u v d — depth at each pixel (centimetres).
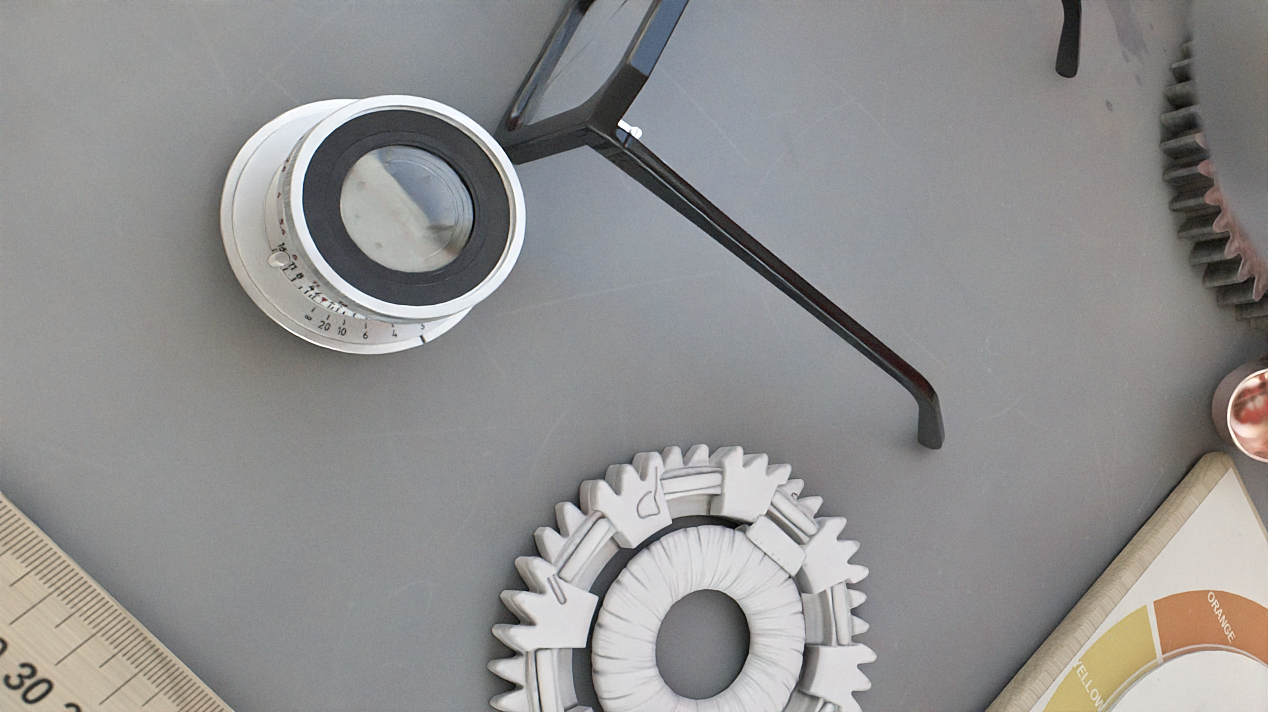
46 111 24.9
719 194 34.7
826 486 36.2
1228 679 44.7
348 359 28.1
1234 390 44.7
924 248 39.3
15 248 24.3
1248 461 49.2
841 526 35.3
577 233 31.9
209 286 26.4
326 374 27.8
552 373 31.1
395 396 28.7
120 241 25.5
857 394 37.2
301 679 26.9
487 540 29.8
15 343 24.2
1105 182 45.1
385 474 28.4
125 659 24.5
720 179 34.7
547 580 29.7
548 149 28.6
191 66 26.6
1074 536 42.6
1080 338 43.6
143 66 26.0
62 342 24.7
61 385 24.6
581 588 30.9
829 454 36.3
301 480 27.3
